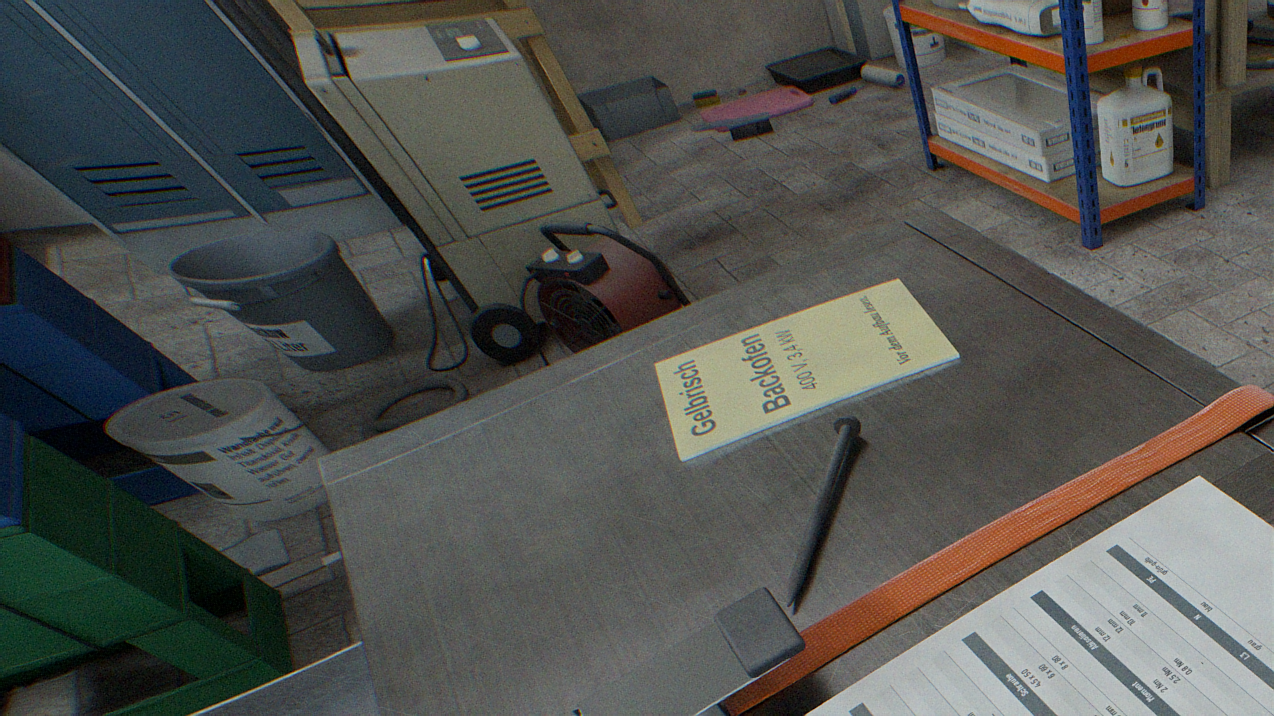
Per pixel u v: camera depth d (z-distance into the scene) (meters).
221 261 1.940
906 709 0.423
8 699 1.369
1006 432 0.557
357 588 0.496
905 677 0.435
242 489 1.585
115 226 2.250
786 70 3.240
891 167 2.619
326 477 0.569
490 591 0.490
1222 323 1.928
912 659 0.442
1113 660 0.438
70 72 2.102
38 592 1.137
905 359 0.610
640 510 0.528
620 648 0.457
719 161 2.764
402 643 0.466
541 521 0.527
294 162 2.345
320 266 1.887
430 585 0.495
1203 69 2.016
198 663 1.277
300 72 2.569
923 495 0.522
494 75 1.667
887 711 0.422
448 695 0.441
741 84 3.277
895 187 2.511
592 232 1.656
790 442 0.562
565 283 1.675
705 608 0.472
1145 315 1.959
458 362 2.018
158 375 1.677
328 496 0.555
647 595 0.481
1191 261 2.119
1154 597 0.463
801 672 0.440
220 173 2.287
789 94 3.097
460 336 2.101
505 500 0.543
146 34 2.122
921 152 2.687
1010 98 2.308
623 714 0.393
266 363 2.044
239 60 2.206
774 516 0.517
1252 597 0.461
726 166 2.729
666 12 2.983
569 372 0.639
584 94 2.959
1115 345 0.623
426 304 2.222
